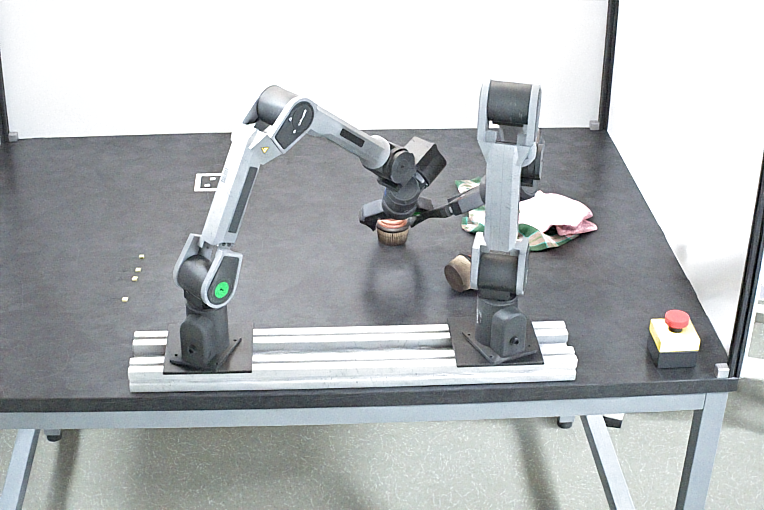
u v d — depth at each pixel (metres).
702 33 2.156
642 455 3.145
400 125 2.852
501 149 1.806
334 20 2.719
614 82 2.788
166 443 3.172
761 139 1.892
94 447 3.150
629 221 2.482
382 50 2.761
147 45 2.718
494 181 1.837
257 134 1.877
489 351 1.988
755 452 3.149
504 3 2.723
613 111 2.807
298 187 2.594
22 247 2.366
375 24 2.730
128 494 2.995
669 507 2.968
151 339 2.026
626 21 2.663
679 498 2.183
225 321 1.964
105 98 2.772
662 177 2.440
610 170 2.683
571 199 2.504
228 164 1.897
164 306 2.190
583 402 2.028
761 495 3.000
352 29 2.732
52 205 2.517
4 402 1.946
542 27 2.756
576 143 2.801
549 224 2.397
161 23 2.696
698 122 2.202
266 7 2.694
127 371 2.016
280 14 2.704
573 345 2.097
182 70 2.753
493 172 1.828
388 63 2.777
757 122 1.907
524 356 1.985
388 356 1.993
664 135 2.417
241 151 1.882
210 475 3.066
